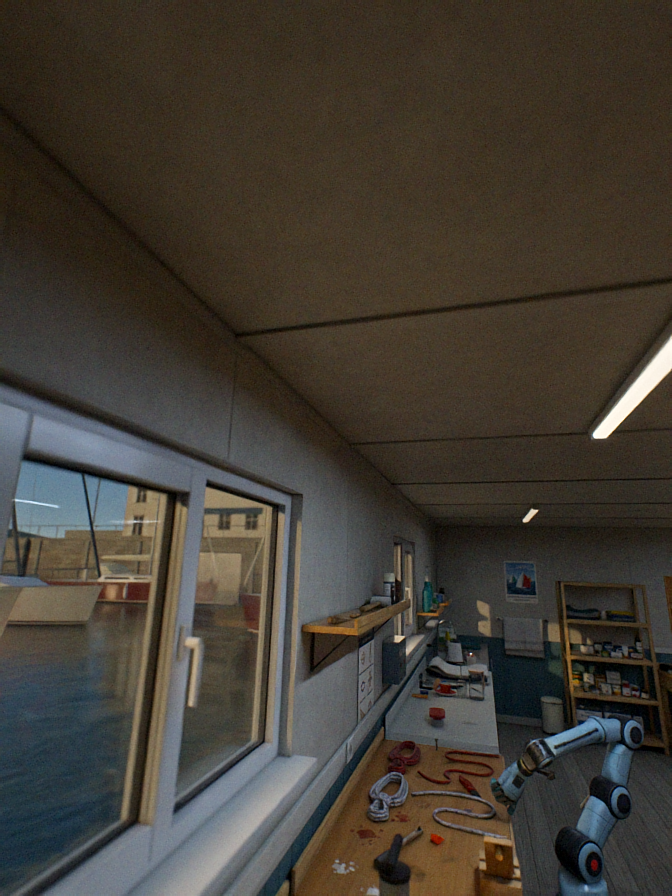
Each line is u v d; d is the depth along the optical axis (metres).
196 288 1.086
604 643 5.817
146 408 0.938
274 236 0.907
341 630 1.636
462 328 1.230
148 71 0.615
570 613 5.890
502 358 1.397
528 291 1.062
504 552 6.547
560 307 1.100
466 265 0.977
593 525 6.093
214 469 1.245
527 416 1.911
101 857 0.843
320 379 1.592
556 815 3.832
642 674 5.793
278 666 1.579
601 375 1.499
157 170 0.765
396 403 1.803
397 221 0.859
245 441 1.333
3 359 0.661
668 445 2.278
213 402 1.179
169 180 0.784
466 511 5.063
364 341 1.315
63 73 0.622
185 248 0.950
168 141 0.713
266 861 1.306
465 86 0.621
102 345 0.835
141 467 0.944
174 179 0.782
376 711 2.650
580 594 6.174
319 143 0.707
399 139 0.697
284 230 0.890
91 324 0.814
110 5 0.546
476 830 1.804
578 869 1.746
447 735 2.804
